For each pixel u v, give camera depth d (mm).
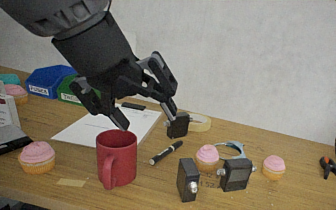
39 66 960
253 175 624
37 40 912
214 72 850
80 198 448
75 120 697
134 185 507
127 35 836
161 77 304
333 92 810
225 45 803
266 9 736
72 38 243
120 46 276
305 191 603
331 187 641
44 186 457
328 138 885
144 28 824
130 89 314
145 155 612
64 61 931
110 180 475
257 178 615
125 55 283
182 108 934
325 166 713
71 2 217
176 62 858
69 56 259
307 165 724
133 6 798
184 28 802
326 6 706
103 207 439
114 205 449
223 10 758
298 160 741
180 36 815
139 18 812
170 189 517
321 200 582
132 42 843
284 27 749
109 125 708
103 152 452
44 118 680
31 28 232
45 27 228
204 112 925
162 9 787
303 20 732
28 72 982
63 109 750
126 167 482
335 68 776
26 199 447
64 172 501
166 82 310
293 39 760
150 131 723
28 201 449
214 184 561
